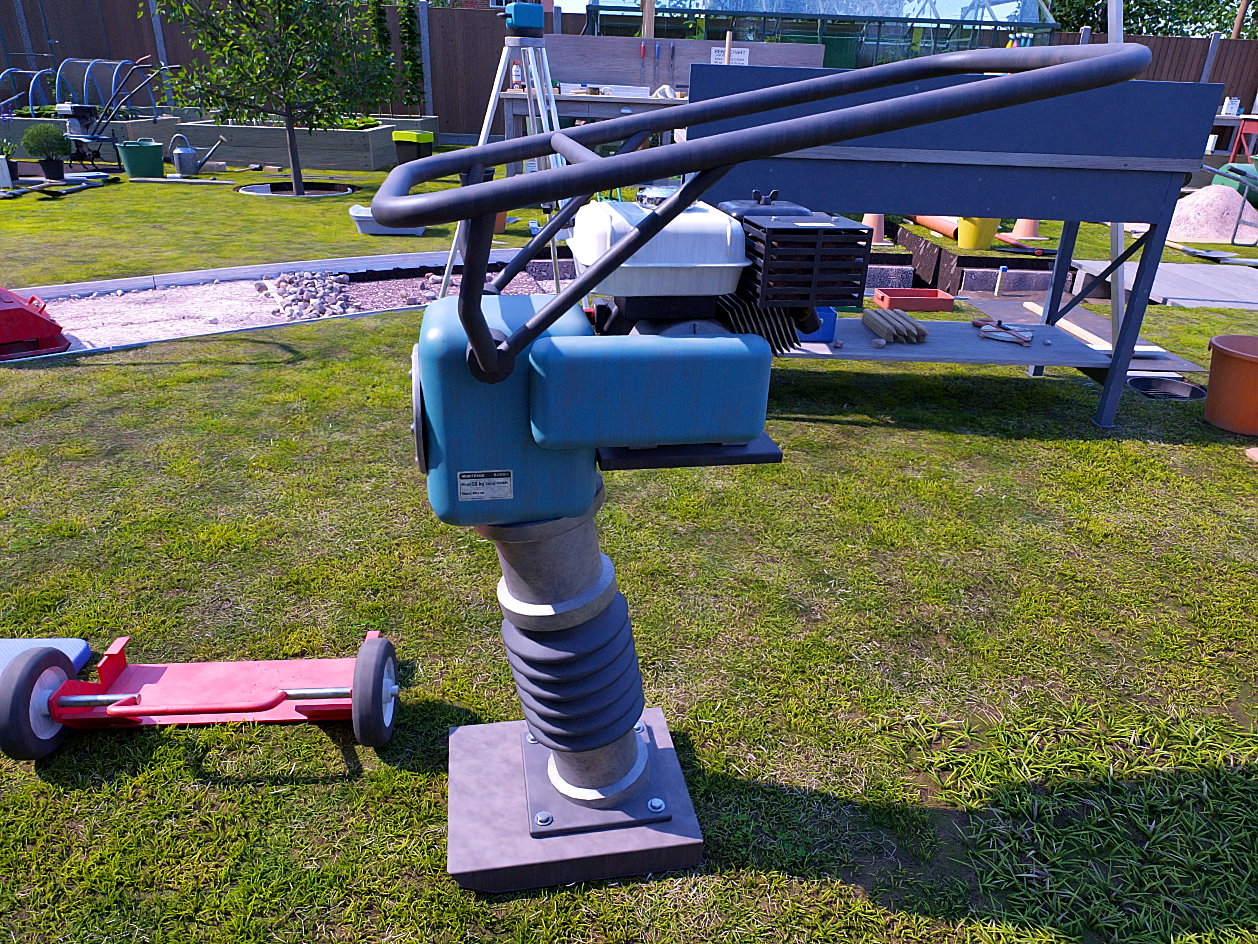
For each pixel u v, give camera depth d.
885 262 5.665
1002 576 1.920
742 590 1.839
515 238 5.632
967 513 2.202
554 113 3.242
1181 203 7.080
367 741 1.314
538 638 1.079
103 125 8.830
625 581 1.856
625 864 1.158
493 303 0.958
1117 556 2.032
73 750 1.348
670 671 1.579
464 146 12.382
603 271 0.784
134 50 12.144
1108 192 2.511
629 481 2.316
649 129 1.069
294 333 3.449
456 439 0.916
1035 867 1.197
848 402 2.939
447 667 1.567
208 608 1.707
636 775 1.213
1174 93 2.389
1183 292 4.829
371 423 2.623
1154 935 1.116
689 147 0.722
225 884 1.137
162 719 1.402
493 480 0.943
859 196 2.511
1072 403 3.004
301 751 1.360
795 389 3.044
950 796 1.324
